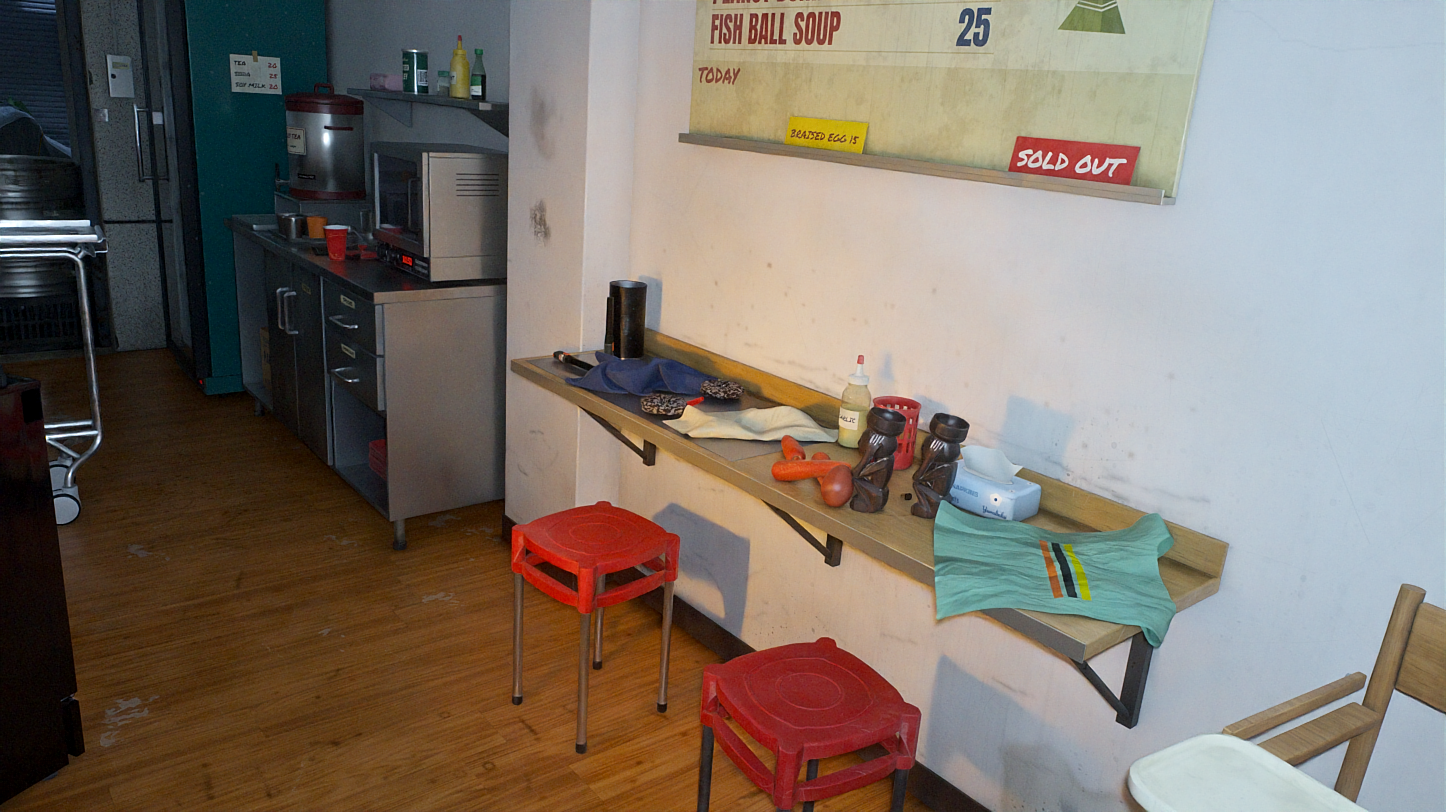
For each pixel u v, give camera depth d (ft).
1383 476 4.808
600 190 9.126
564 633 9.328
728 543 8.865
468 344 10.481
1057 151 5.831
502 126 10.533
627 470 9.994
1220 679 5.556
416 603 9.666
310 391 11.768
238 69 14.052
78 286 10.843
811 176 7.511
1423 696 4.417
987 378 6.509
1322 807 3.808
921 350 6.904
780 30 7.492
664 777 7.462
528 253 9.986
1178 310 5.479
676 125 8.694
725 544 8.900
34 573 6.595
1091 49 5.620
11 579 6.456
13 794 6.715
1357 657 4.998
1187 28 5.200
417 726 7.838
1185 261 5.416
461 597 9.840
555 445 10.049
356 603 9.586
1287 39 4.894
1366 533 4.896
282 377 12.583
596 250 9.266
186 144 13.900
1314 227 4.905
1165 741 5.858
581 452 9.758
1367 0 4.615
